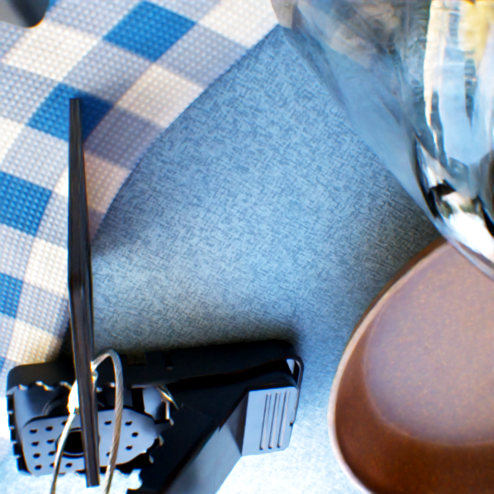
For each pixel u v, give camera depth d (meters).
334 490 0.295
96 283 0.217
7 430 0.241
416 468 0.277
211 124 0.195
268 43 0.186
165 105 0.188
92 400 0.131
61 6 0.171
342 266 0.231
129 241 0.211
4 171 0.190
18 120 0.183
